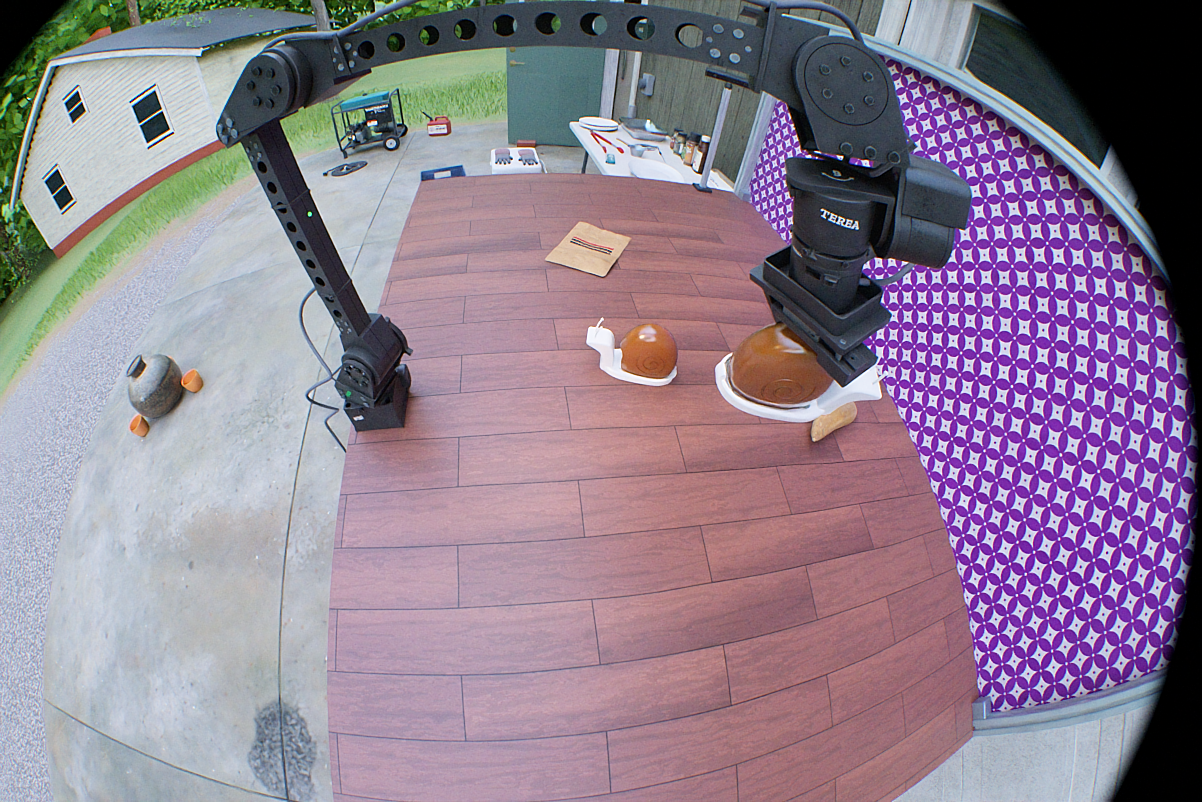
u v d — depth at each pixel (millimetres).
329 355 1869
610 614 525
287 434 1647
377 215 2589
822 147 130
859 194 143
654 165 1465
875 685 448
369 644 498
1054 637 237
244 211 2977
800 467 634
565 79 2643
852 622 502
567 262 869
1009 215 257
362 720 448
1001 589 398
